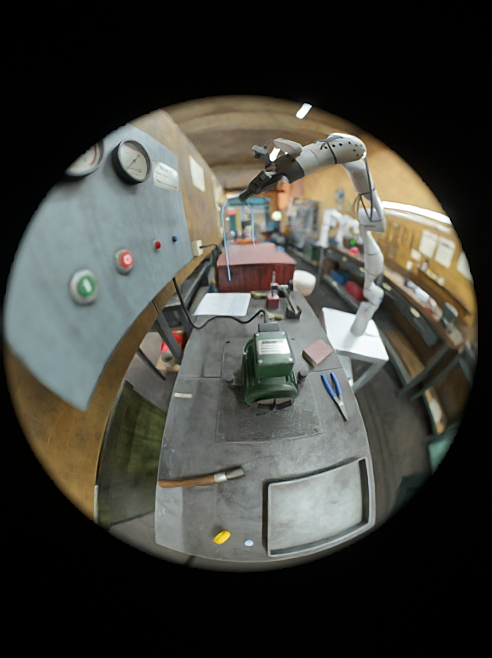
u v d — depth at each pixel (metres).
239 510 0.155
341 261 1.692
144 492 0.209
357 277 2.063
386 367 1.062
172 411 0.355
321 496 0.149
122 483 0.158
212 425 0.327
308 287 1.806
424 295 0.546
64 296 0.055
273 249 1.061
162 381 1.240
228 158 2.001
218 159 2.003
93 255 0.079
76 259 0.059
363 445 0.215
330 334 0.734
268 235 5.090
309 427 0.288
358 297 1.670
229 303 0.750
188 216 0.517
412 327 0.959
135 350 0.267
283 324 0.599
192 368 0.468
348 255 1.477
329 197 1.979
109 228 0.087
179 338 1.411
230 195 5.649
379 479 0.329
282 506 0.152
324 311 0.898
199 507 0.156
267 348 0.266
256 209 12.619
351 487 0.138
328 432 0.275
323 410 0.324
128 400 0.318
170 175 0.161
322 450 0.244
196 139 0.914
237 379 0.393
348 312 1.829
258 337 0.289
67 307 0.059
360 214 0.267
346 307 1.928
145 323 0.308
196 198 0.576
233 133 0.865
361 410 0.839
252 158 2.043
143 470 0.267
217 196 1.163
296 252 4.375
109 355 0.112
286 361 0.241
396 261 1.026
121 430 0.259
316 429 0.276
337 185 1.503
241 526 0.117
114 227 0.094
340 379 0.383
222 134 0.874
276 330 0.303
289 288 0.648
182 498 0.170
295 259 3.952
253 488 0.200
